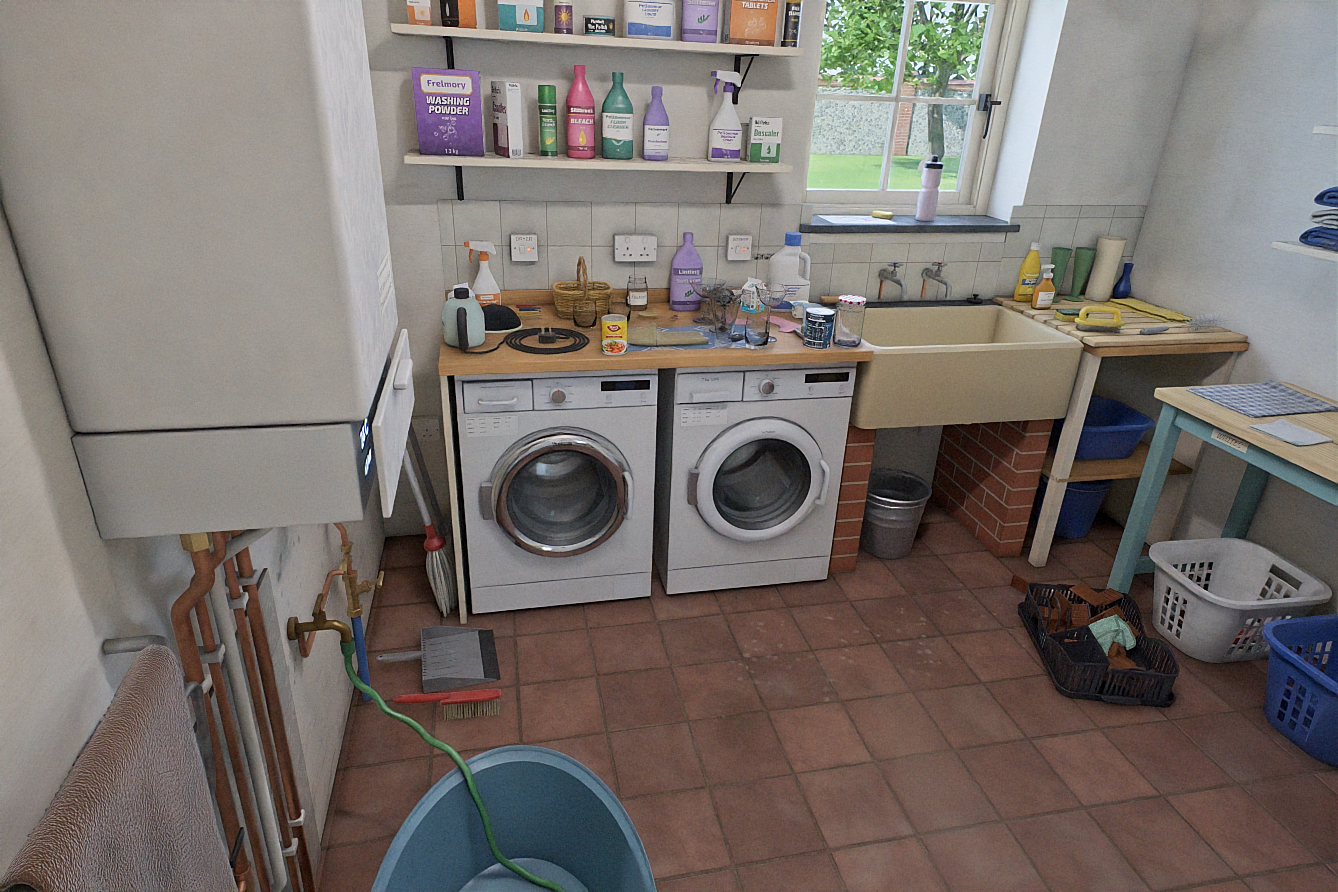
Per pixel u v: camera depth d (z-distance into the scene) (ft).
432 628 8.270
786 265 9.182
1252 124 9.115
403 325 9.089
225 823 3.957
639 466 8.357
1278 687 7.572
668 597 9.160
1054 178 10.129
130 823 2.622
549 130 8.136
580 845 5.819
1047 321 9.546
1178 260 10.135
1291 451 7.118
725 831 6.359
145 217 2.658
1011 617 9.106
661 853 6.158
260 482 3.101
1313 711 7.937
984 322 10.282
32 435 2.670
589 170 8.850
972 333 10.310
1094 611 9.036
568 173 8.815
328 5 2.807
